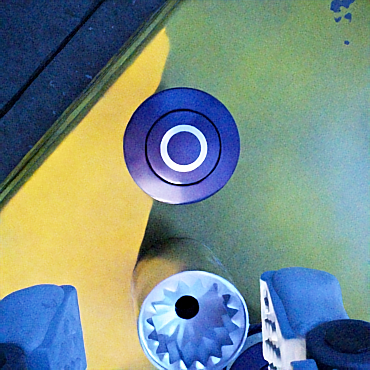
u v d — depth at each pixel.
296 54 0.261
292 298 0.115
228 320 0.237
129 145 0.219
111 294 0.266
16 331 0.111
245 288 0.272
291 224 0.270
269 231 0.270
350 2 0.261
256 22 0.258
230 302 0.226
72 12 1.157
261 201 0.268
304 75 0.263
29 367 0.108
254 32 0.258
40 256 0.261
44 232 0.259
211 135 0.219
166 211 0.264
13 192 0.257
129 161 0.220
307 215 0.271
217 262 0.247
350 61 0.264
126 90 0.255
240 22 0.257
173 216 0.264
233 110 0.261
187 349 0.239
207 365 0.228
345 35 0.262
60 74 1.169
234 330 0.228
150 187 0.221
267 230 0.270
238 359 0.234
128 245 0.264
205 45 0.257
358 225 0.274
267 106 0.263
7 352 0.105
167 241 0.262
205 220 0.266
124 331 0.269
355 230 0.274
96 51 1.171
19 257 0.260
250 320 0.274
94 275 0.264
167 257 0.242
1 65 1.156
